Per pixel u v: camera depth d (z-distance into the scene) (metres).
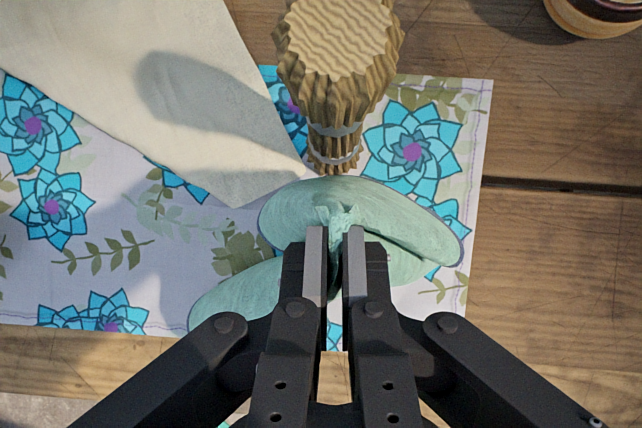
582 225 0.356
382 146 0.354
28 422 1.217
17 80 0.360
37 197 0.370
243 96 0.346
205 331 0.146
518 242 0.359
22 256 0.377
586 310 0.363
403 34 0.189
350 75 0.182
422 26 0.344
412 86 0.348
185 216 0.367
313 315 0.148
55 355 0.386
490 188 0.356
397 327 0.144
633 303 0.361
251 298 0.244
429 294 0.366
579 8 0.294
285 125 0.356
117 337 0.382
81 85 0.341
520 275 0.362
